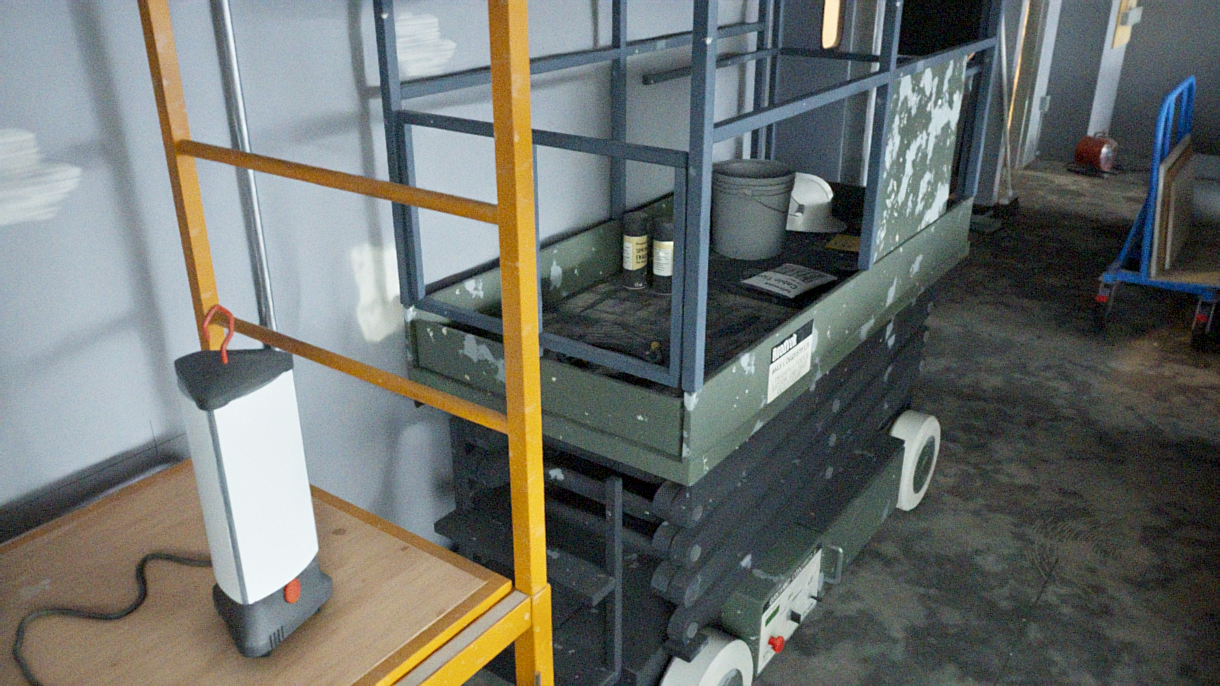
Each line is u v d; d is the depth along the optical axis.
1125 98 8.082
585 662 2.104
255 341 1.920
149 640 1.267
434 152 2.194
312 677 1.204
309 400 2.066
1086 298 4.981
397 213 2.046
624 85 2.580
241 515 1.148
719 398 1.835
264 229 1.877
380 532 1.486
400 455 2.334
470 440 2.306
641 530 2.554
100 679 1.202
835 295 2.200
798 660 2.578
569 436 1.958
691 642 2.128
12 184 1.492
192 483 1.616
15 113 1.472
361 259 2.093
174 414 1.811
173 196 1.587
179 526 1.503
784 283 2.525
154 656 1.239
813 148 4.008
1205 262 4.498
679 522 1.995
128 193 1.643
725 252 2.818
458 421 2.119
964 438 3.662
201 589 1.362
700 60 1.512
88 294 1.627
